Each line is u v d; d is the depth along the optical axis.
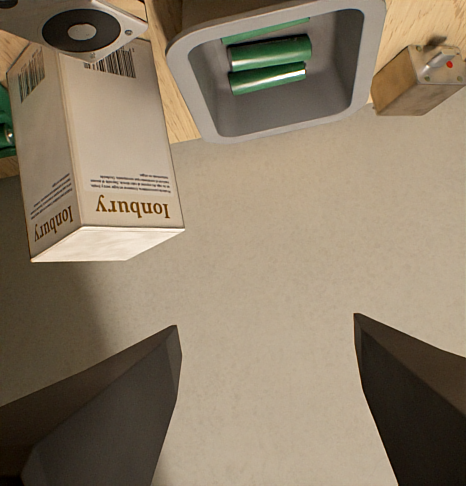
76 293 0.525
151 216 0.327
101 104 0.327
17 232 0.539
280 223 0.525
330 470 0.483
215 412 0.497
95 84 0.328
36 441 0.095
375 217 0.520
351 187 0.527
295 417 0.492
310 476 0.483
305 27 0.374
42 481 0.095
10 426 0.102
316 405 0.493
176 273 0.522
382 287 0.508
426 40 0.427
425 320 0.500
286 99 0.425
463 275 0.505
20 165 0.352
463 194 0.519
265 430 0.492
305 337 0.504
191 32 0.293
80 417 0.108
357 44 0.339
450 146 0.528
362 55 0.345
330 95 0.421
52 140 0.322
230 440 0.492
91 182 0.309
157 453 0.145
